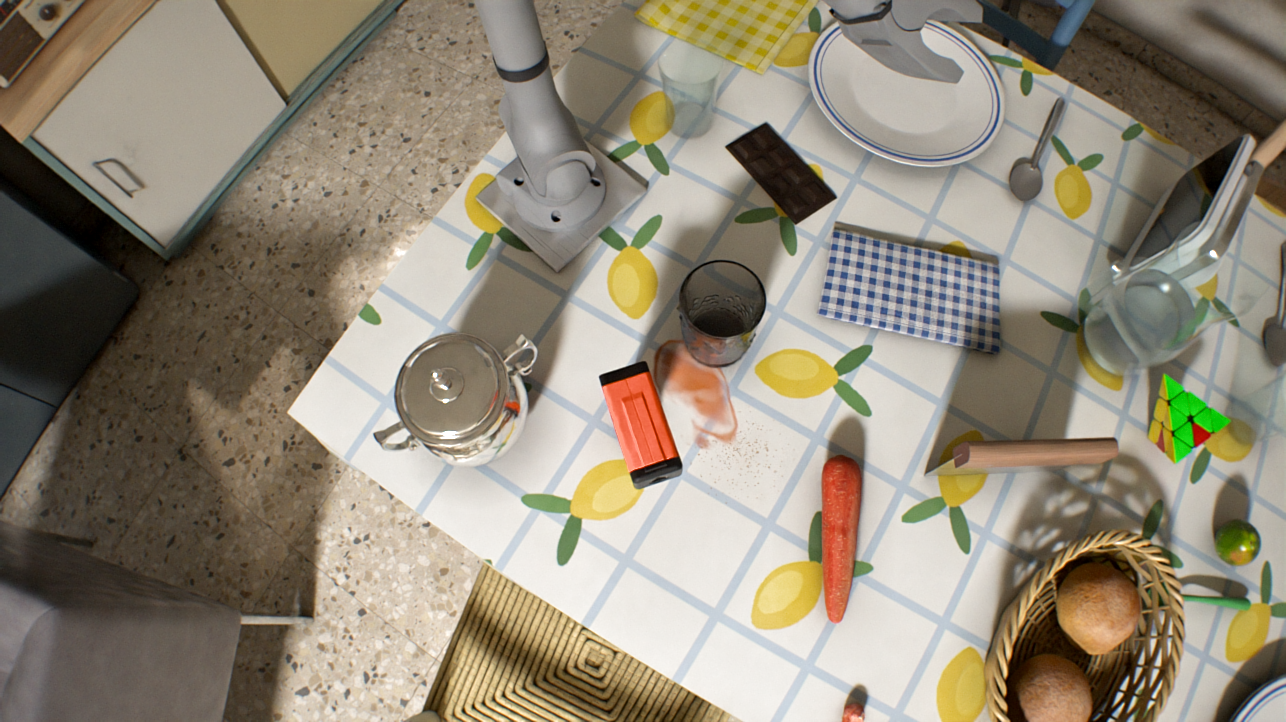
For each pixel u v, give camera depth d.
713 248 0.780
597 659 0.914
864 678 0.623
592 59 0.877
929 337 0.733
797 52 0.884
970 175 0.819
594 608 0.647
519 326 0.746
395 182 1.696
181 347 1.538
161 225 1.486
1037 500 0.681
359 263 1.616
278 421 1.477
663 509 0.680
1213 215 0.621
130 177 1.341
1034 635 0.627
